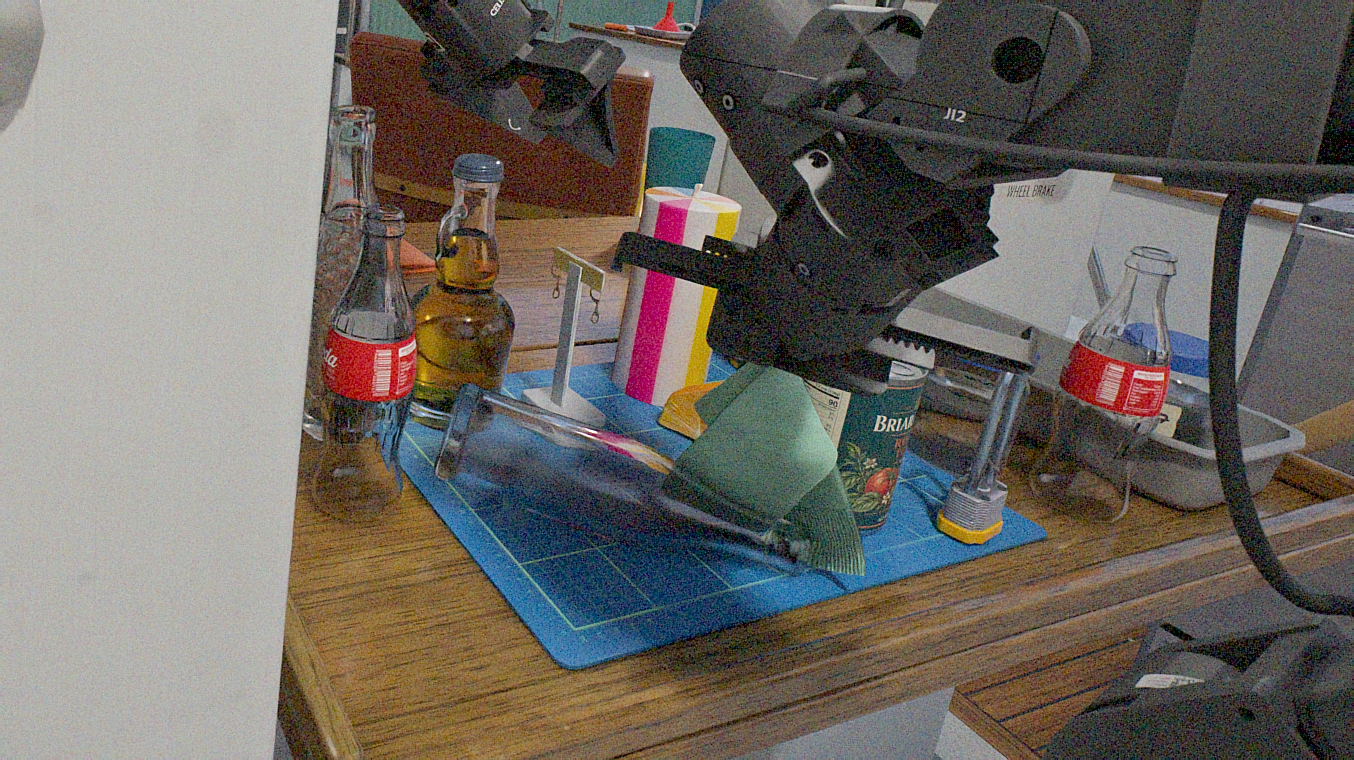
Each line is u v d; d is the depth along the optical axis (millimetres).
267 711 287
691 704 374
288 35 231
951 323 380
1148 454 600
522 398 655
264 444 260
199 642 272
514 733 348
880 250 300
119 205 231
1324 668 231
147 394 246
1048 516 574
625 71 1360
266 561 271
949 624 434
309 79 236
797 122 312
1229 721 223
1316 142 201
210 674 276
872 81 298
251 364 253
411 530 502
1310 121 202
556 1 8998
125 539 256
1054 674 1486
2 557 247
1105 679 1485
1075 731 250
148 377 245
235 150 235
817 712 409
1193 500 588
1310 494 634
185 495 257
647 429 634
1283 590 221
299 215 245
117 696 269
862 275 309
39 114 219
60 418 241
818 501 492
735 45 332
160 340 243
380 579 461
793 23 322
